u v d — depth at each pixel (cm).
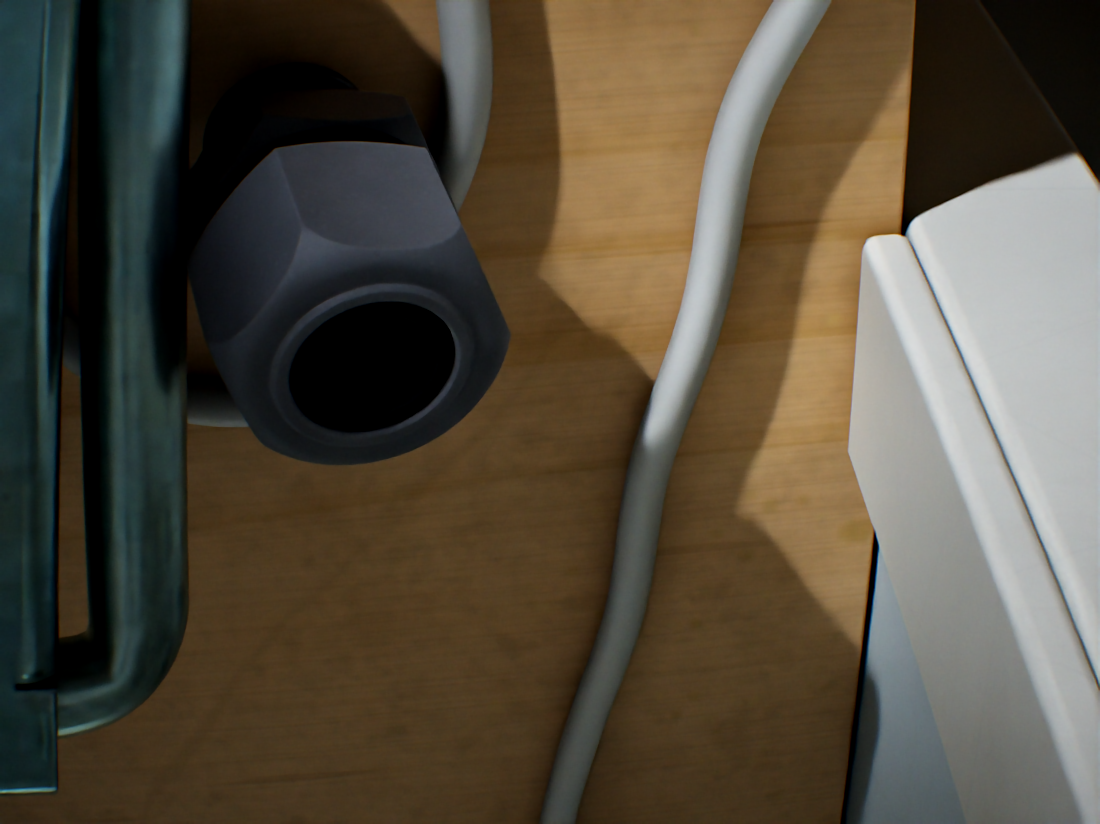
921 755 24.3
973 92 25.4
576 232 22.3
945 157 23.9
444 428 18.8
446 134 20.8
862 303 22.8
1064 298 21.2
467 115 20.5
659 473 24.1
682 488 25.1
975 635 18.5
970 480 18.7
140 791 28.2
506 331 18.3
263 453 24.1
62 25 16.4
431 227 17.5
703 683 27.6
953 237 22.4
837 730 28.6
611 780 28.9
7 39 16.2
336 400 18.2
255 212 17.9
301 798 28.5
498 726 27.8
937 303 21.6
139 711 27.0
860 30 20.9
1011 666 17.2
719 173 21.3
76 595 25.4
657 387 23.5
